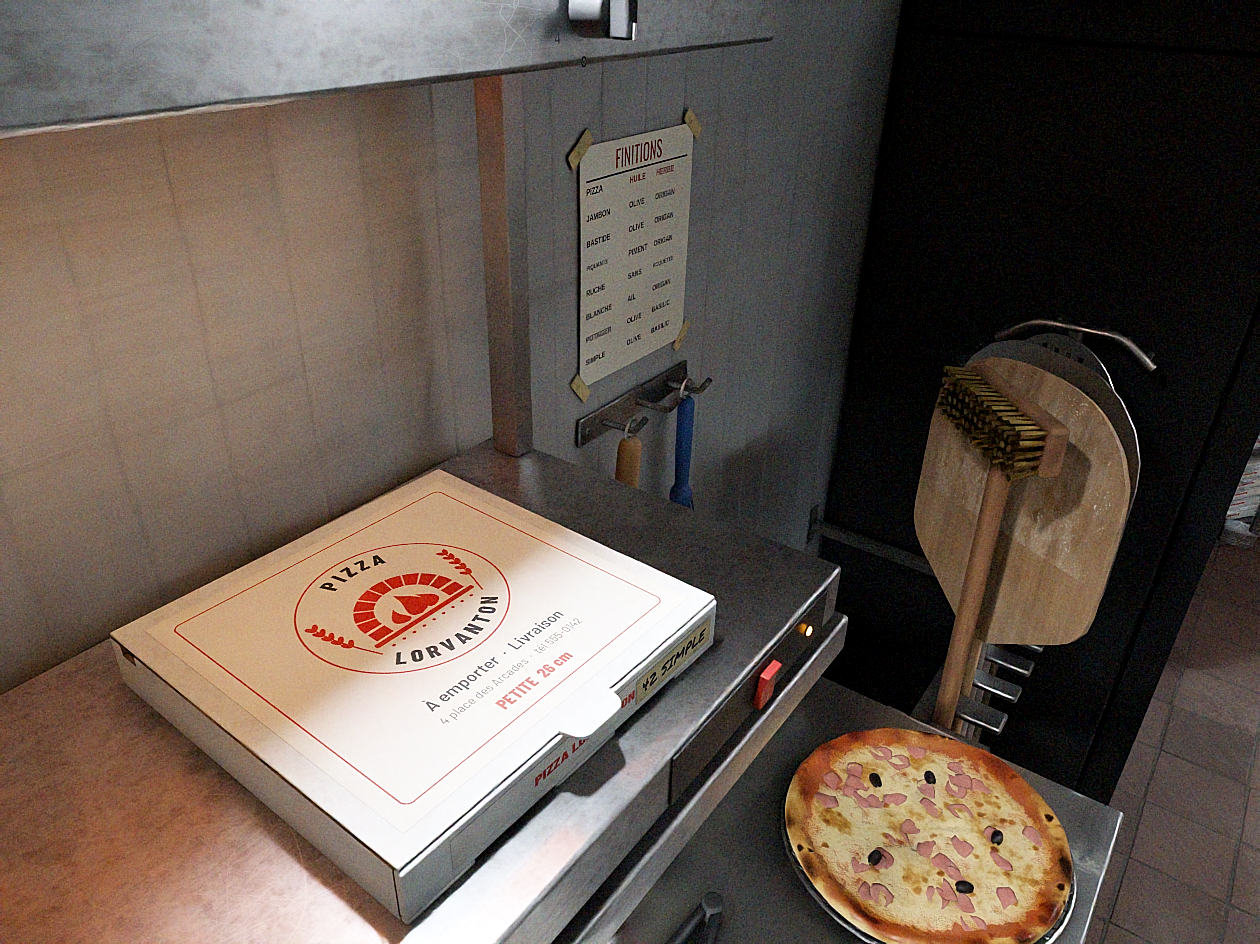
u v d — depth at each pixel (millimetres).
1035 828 1080
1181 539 1504
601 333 1046
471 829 463
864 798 1111
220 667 542
